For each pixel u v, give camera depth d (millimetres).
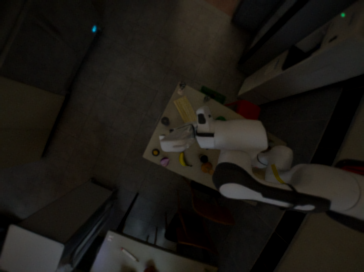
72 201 1086
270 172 590
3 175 1451
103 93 1506
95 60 1469
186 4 1517
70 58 1191
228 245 1028
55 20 916
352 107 647
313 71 771
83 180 1553
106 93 1510
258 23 1444
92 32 1314
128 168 1595
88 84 1481
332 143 671
